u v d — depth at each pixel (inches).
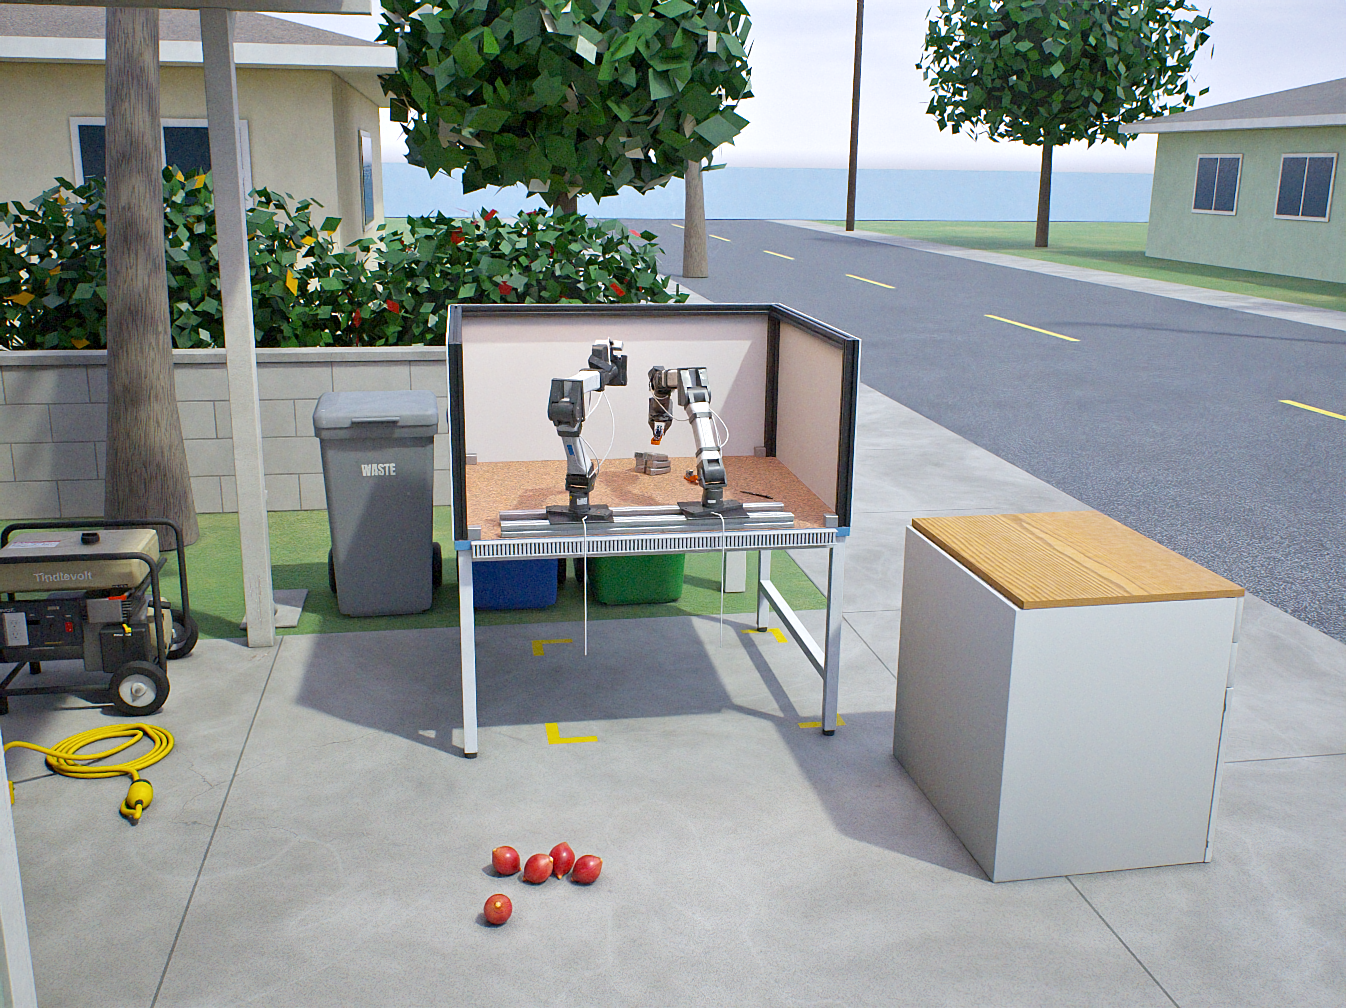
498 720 166.17
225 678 178.35
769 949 118.45
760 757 156.81
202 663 183.52
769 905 125.49
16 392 248.69
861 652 191.15
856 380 151.07
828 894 127.53
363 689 175.30
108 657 165.95
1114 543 141.51
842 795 147.63
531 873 127.69
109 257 228.18
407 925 121.39
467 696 153.27
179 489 237.21
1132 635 125.53
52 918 121.71
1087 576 129.98
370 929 120.67
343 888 127.40
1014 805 127.95
